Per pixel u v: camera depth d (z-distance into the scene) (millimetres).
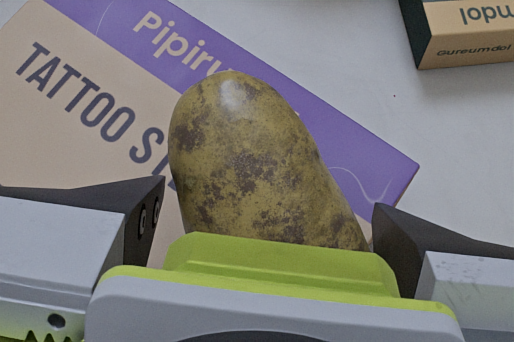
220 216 176
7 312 110
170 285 99
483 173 297
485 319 132
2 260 117
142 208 160
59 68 261
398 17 325
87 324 97
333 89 310
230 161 174
